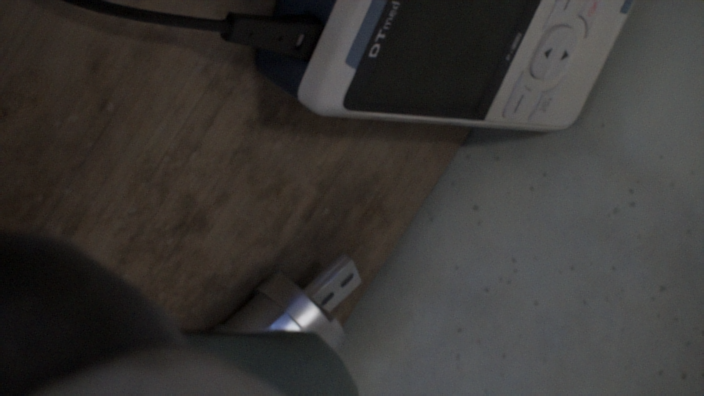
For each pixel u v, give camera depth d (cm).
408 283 54.5
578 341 51.1
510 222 53.1
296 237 50.2
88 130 41.6
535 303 52.1
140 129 42.9
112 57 40.9
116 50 40.9
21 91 39.4
